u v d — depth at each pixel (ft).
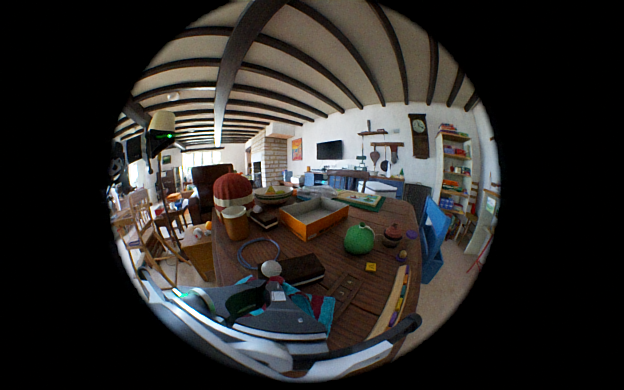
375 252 0.742
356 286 0.455
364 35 0.855
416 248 0.600
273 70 2.951
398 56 1.006
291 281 0.470
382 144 5.424
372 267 0.576
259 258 0.751
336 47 1.706
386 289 0.373
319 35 1.257
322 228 1.112
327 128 8.257
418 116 3.093
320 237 1.067
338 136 7.682
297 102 5.845
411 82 1.977
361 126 6.226
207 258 1.847
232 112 5.777
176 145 6.882
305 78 3.692
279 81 3.811
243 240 0.955
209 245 1.933
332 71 3.074
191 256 1.512
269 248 0.888
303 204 1.590
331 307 0.340
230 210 1.053
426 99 2.331
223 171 3.902
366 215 1.477
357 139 6.647
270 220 1.172
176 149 8.830
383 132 4.963
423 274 0.581
